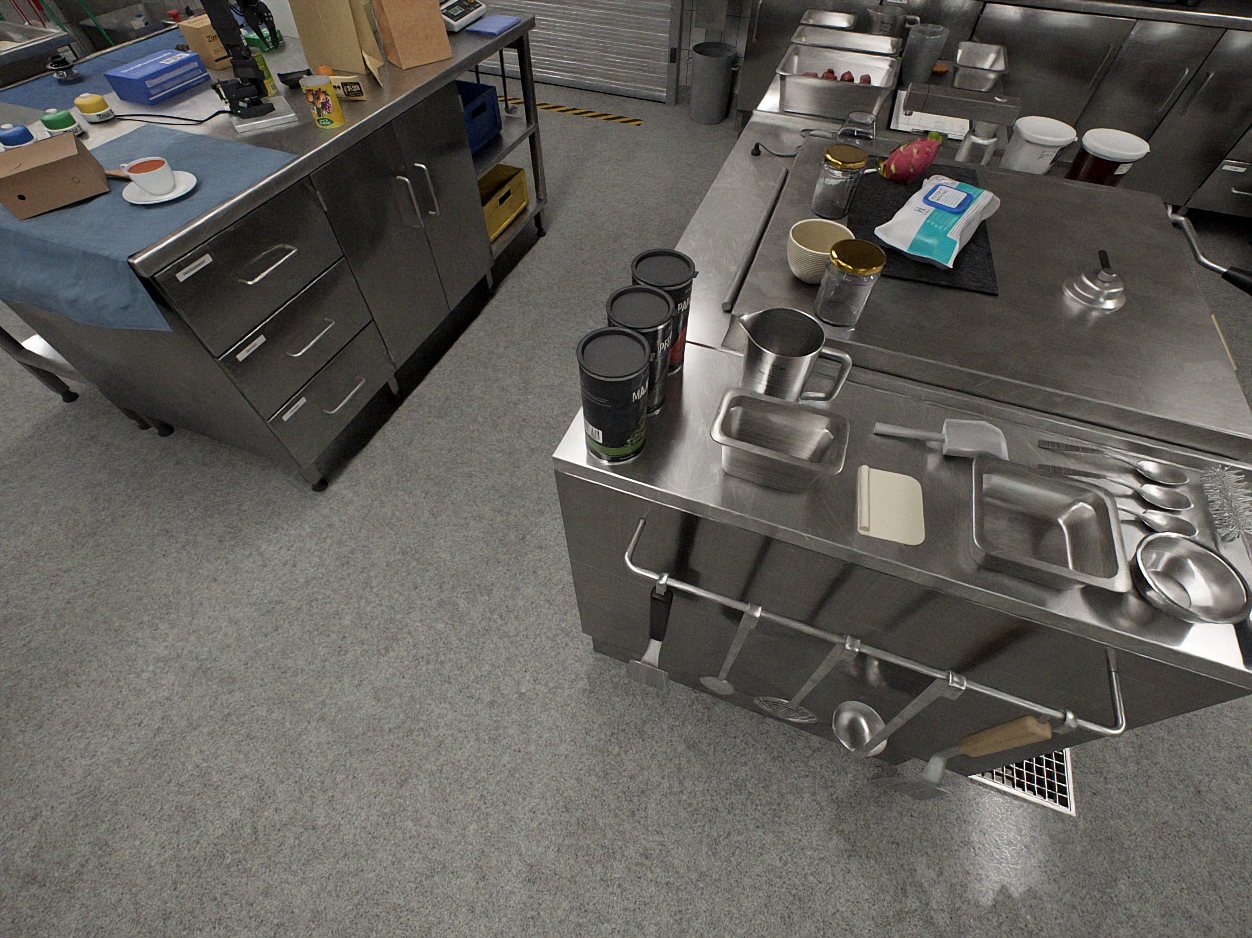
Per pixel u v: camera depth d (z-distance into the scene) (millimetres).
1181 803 1347
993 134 1317
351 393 1743
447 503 1836
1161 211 1163
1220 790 1365
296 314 1510
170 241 1158
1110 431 842
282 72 1727
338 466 1921
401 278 1860
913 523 762
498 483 1888
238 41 1405
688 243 1180
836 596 845
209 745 1389
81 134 1445
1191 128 2576
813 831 1300
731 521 789
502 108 3776
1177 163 2686
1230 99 2461
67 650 1525
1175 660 678
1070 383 844
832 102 1542
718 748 1403
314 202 1463
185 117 1518
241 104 1476
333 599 1627
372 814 1306
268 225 1360
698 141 3516
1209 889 1246
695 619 1102
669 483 799
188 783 1338
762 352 779
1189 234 1135
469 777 1356
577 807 1321
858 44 1754
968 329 918
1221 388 842
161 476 1883
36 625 1566
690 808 1324
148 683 1476
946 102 1290
